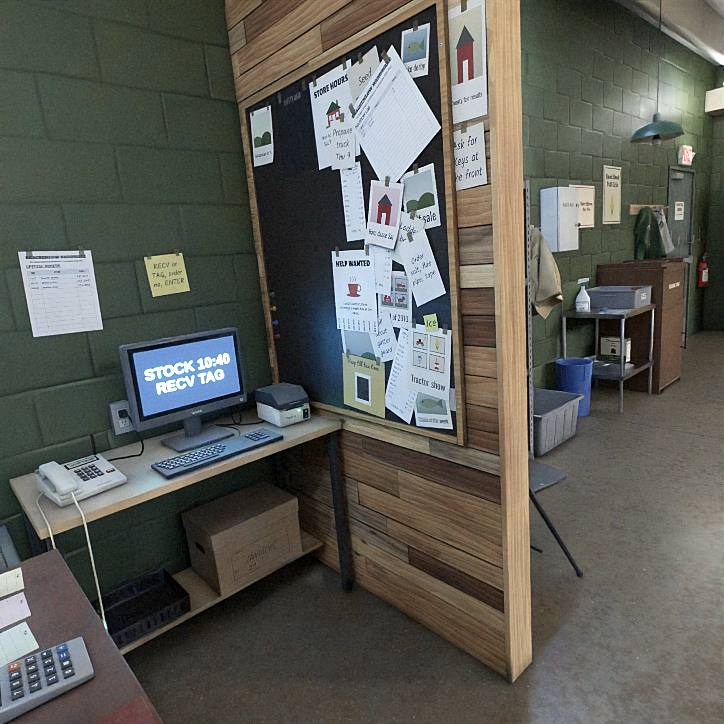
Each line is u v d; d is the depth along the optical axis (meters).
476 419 1.491
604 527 2.407
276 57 1.834
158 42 1.856
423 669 1.678
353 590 2.109
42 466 1.511
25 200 1.631
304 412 1.993
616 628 1.781
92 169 1.751
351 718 1.522
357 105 1.557
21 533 1.714
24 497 1.517
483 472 1.507
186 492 2.099
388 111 1.471
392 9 1.415
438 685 1.611
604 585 2.006
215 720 1.556
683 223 5.984
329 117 1.664
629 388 4.498
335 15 1.577
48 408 1.732
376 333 1.702
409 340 1.596
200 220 2.027
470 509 1.575
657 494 2.667
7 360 1.640
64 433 1.772
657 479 2.829
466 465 1.554
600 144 4.317
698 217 6.308
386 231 1.566
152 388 1.732
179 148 1.946
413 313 1.567
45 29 1.623
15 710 0.760
